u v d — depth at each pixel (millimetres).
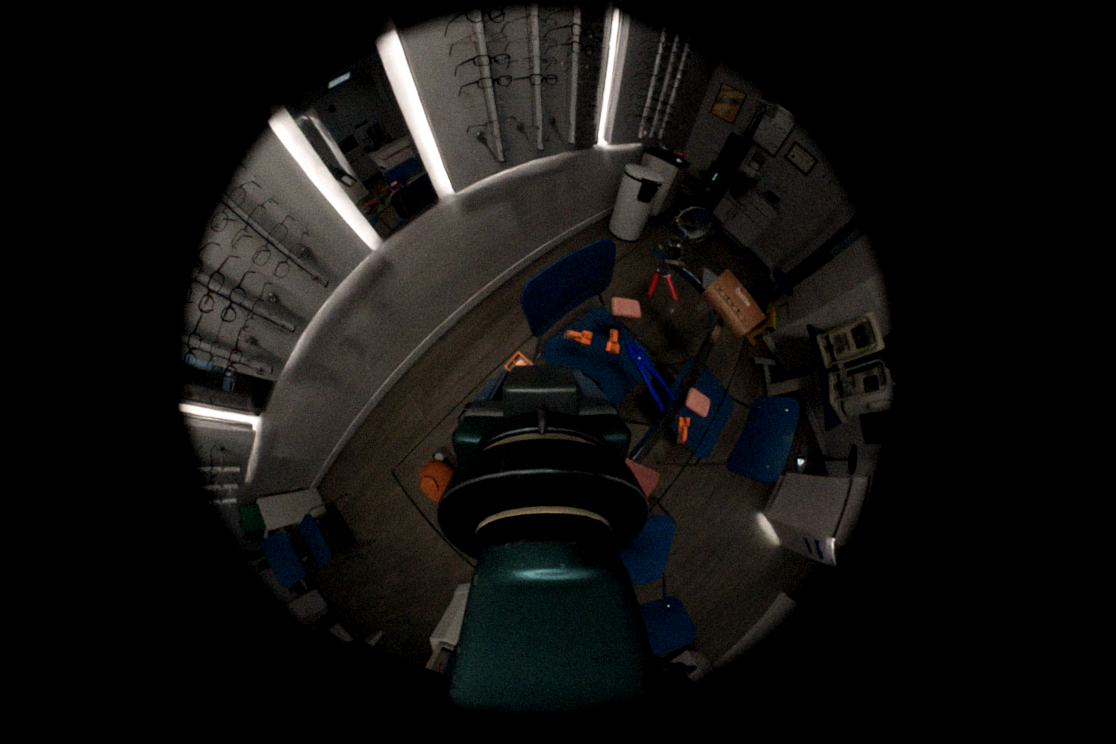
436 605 724
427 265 871
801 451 849
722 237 1706
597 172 1097
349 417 1048
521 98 351
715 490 946
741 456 481
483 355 1310
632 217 1317
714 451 1038
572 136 539
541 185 939
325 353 656
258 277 191
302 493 774
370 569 780
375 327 858
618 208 1335
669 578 754
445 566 871
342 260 447
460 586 793
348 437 1122
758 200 970
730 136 514
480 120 376
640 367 486
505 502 83
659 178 941
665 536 563
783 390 893
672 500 971
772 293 1445
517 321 1372
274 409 458
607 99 506
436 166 495
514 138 520
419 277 886
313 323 523
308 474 845
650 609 330
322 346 622
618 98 463
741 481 929
